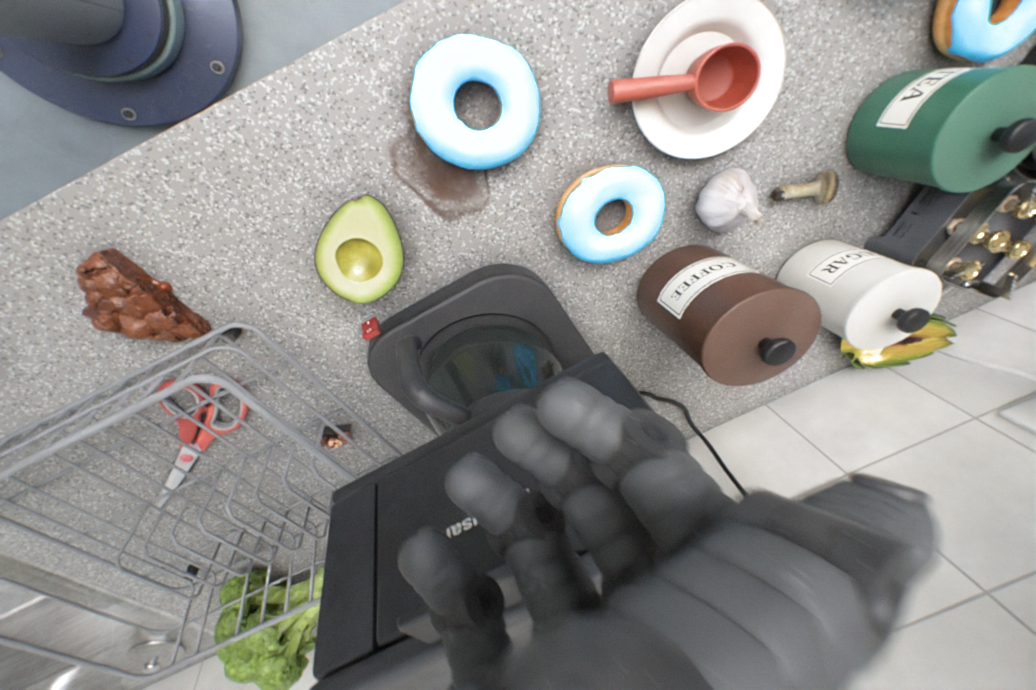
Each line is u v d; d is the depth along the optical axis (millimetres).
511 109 354
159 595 618
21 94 995
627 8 362
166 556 582
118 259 377
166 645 666
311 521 601
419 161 391
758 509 61
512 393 354
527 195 426
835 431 588
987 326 612
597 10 359
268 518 554
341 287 400
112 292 375
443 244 435
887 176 456
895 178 451
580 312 509
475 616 106
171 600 628
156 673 507
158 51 908
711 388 618
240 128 353
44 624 756
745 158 450
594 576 180
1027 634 388
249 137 357
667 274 463
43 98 970
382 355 441
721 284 410
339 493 292
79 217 363
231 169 367
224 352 449
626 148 421
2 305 386
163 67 967
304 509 586
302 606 496
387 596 218
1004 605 407
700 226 481
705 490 86
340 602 228
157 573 595
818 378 652
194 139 351
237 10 973
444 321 435
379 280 404
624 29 369
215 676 687
